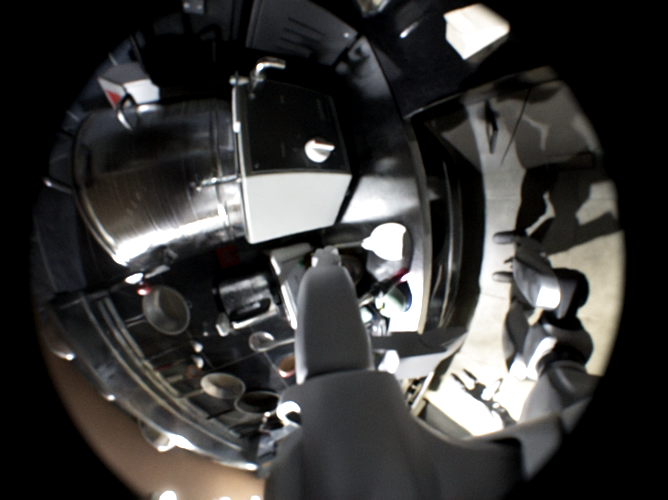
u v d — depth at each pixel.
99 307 0.165
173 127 0.091
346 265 0.301
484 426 0.469
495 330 0.548
